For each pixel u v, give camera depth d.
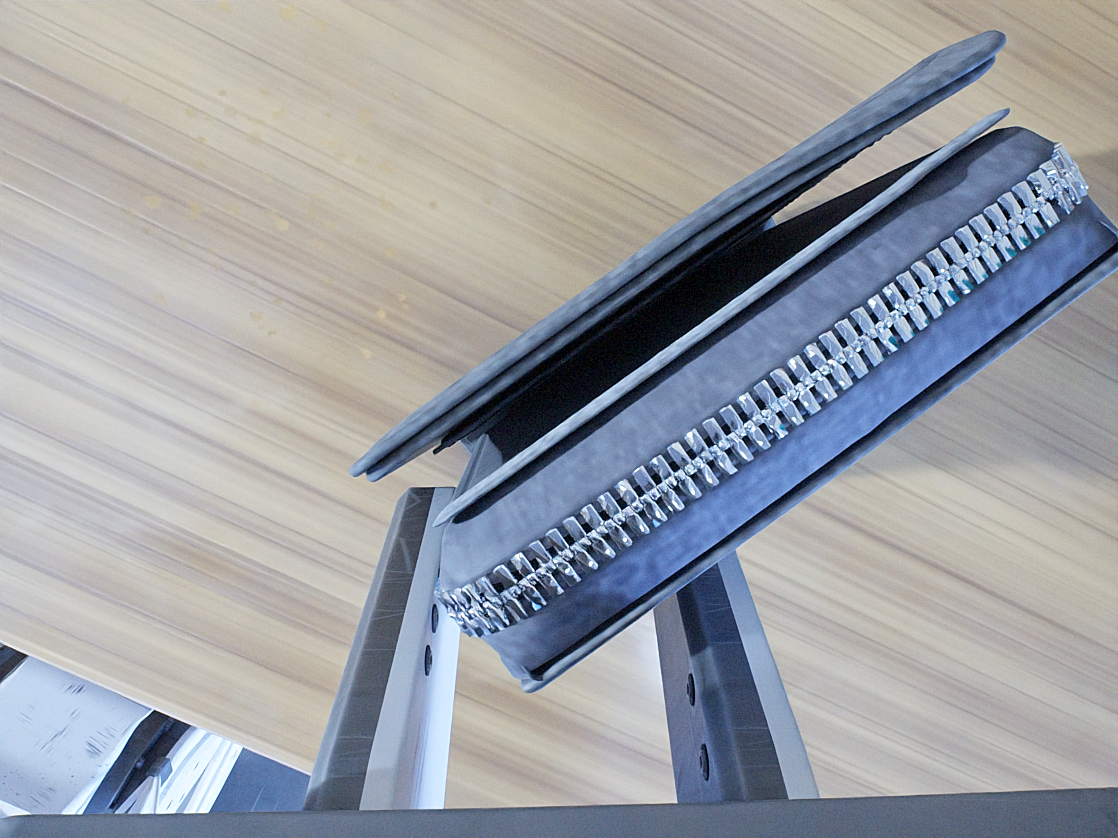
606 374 0.108
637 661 0.182
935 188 0.083
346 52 0.166
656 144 0.172
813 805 0.059
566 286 0.173
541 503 0.078
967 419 0.183
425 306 0.172
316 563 0.175
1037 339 0.182
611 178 0.172
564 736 0.183
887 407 0.080
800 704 0.186
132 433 0.170
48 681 0.573
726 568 0.100
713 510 0.077
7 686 0.556
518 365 0.081
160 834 0.056
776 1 0.171
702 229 0.082
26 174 0.163
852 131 0.080
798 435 0.076
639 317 0.170
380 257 0.170
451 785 0.182
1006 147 0.083
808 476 0.083
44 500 0.169
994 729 0.190
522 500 0.079
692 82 0.172
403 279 0.171
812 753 0.187
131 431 0.169
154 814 0.058
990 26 0.175
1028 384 0.183
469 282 0.172
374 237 0.170
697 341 0.079
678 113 0.172
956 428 0.183
